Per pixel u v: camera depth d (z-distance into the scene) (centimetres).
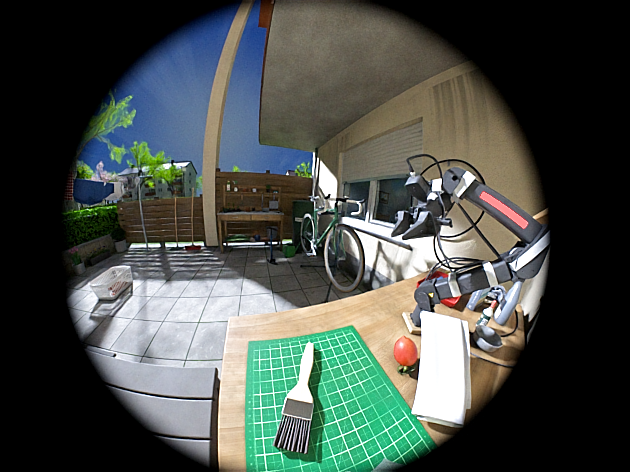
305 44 60.3
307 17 36.2
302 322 37.0
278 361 24.6
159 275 153.6
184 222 274.6
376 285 162.7
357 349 27.9
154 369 22.0
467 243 68.7
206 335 90.9
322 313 41.0
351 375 21.7
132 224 213.9
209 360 71.4
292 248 274.2
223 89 203.1
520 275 10.3
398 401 14.7
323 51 66.4
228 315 118.3
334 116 171.8
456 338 17.2
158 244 270.7
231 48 163.2
